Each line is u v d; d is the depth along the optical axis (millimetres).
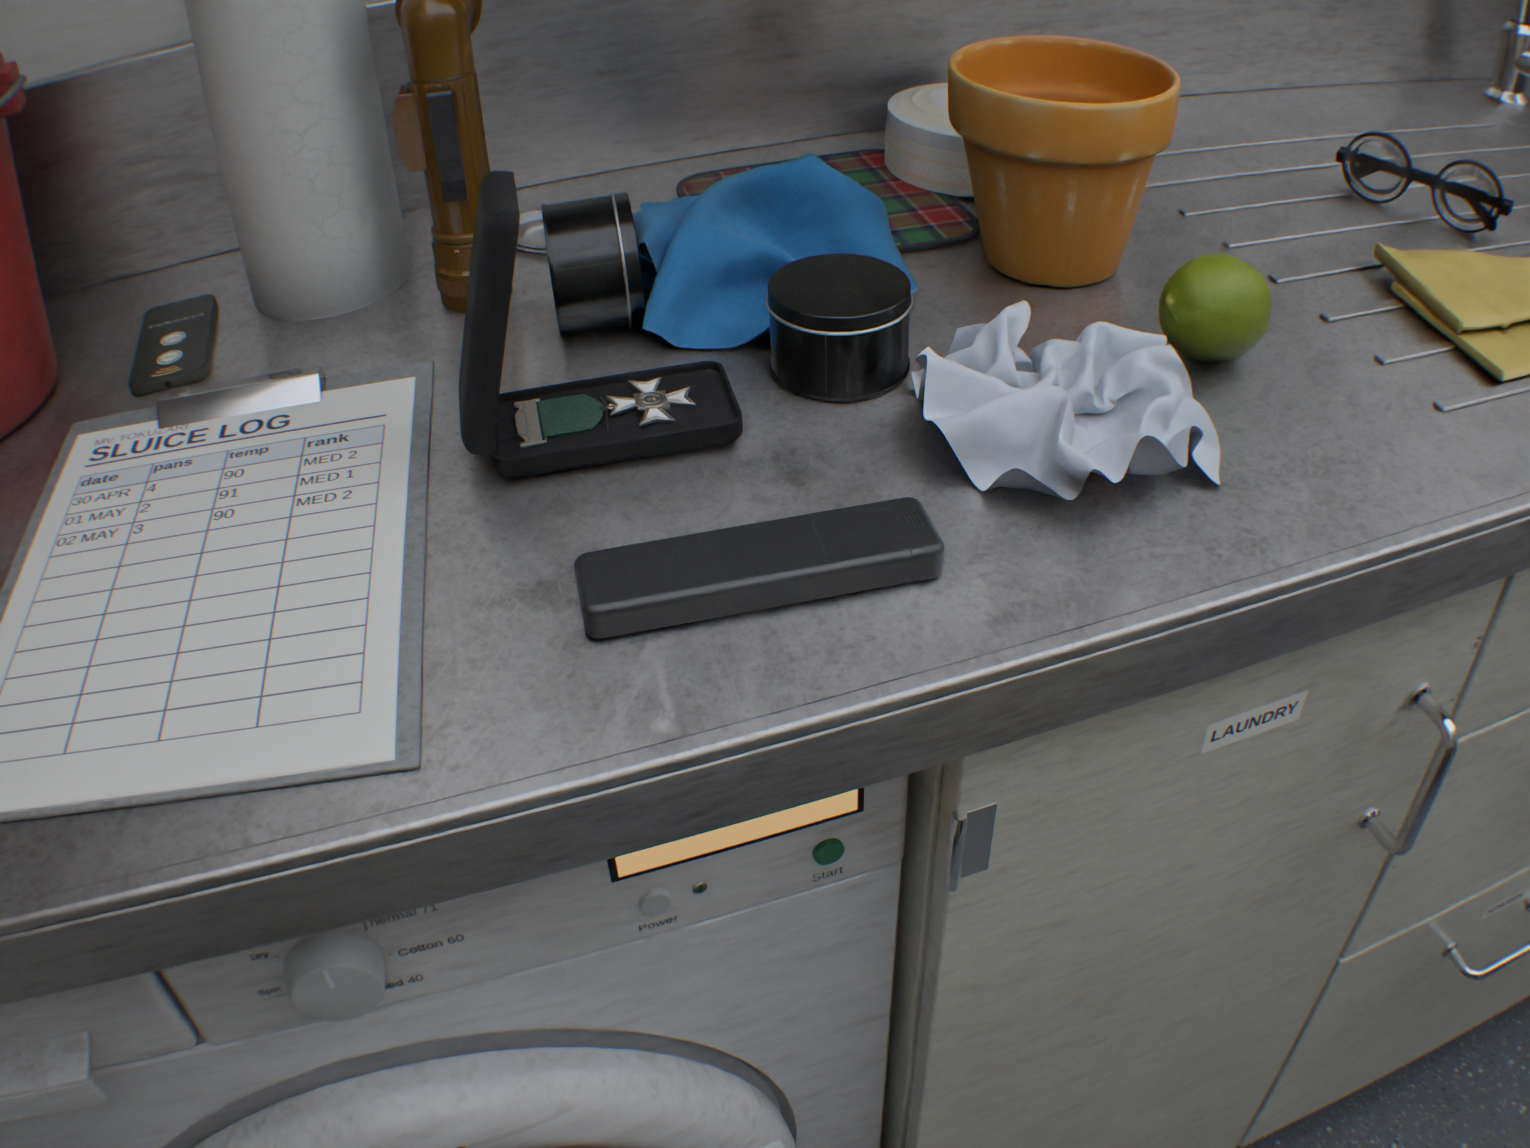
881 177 914
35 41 753
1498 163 969
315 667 530
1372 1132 1224
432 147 716
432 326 771
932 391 623
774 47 932
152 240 857
